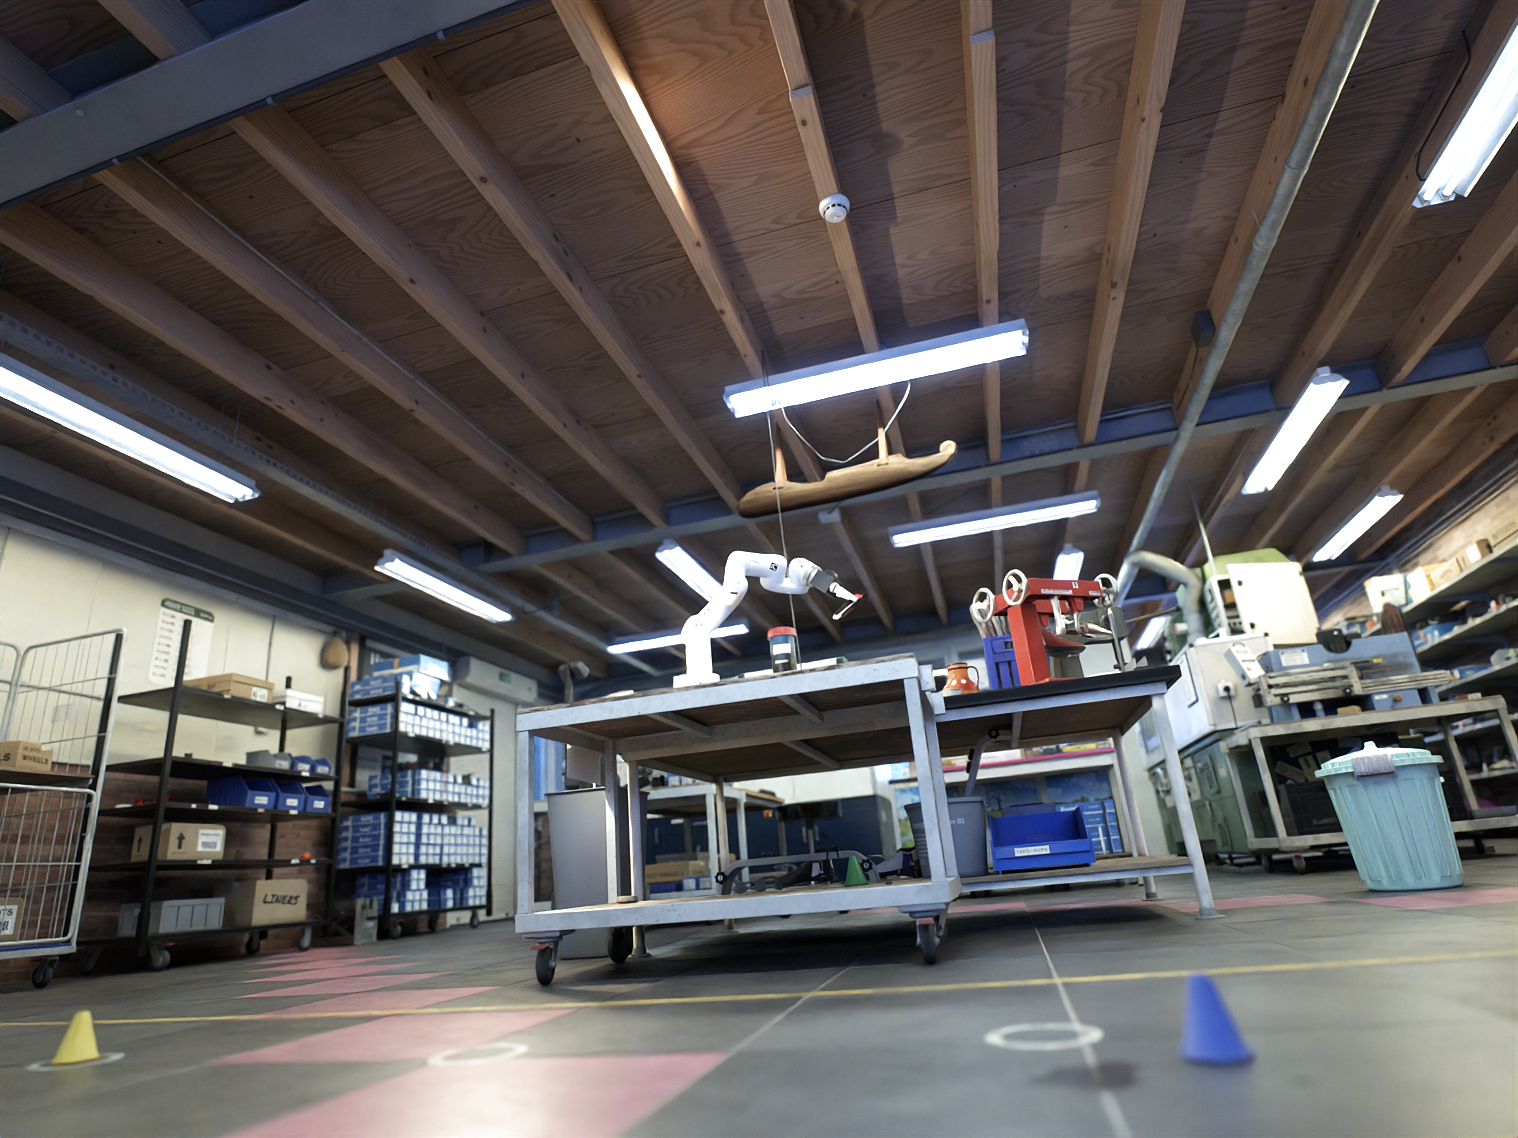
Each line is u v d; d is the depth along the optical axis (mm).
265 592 6305
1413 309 4585
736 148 3229
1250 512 7347
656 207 3484
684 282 3942
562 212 3467
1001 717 3224
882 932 3161
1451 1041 915
